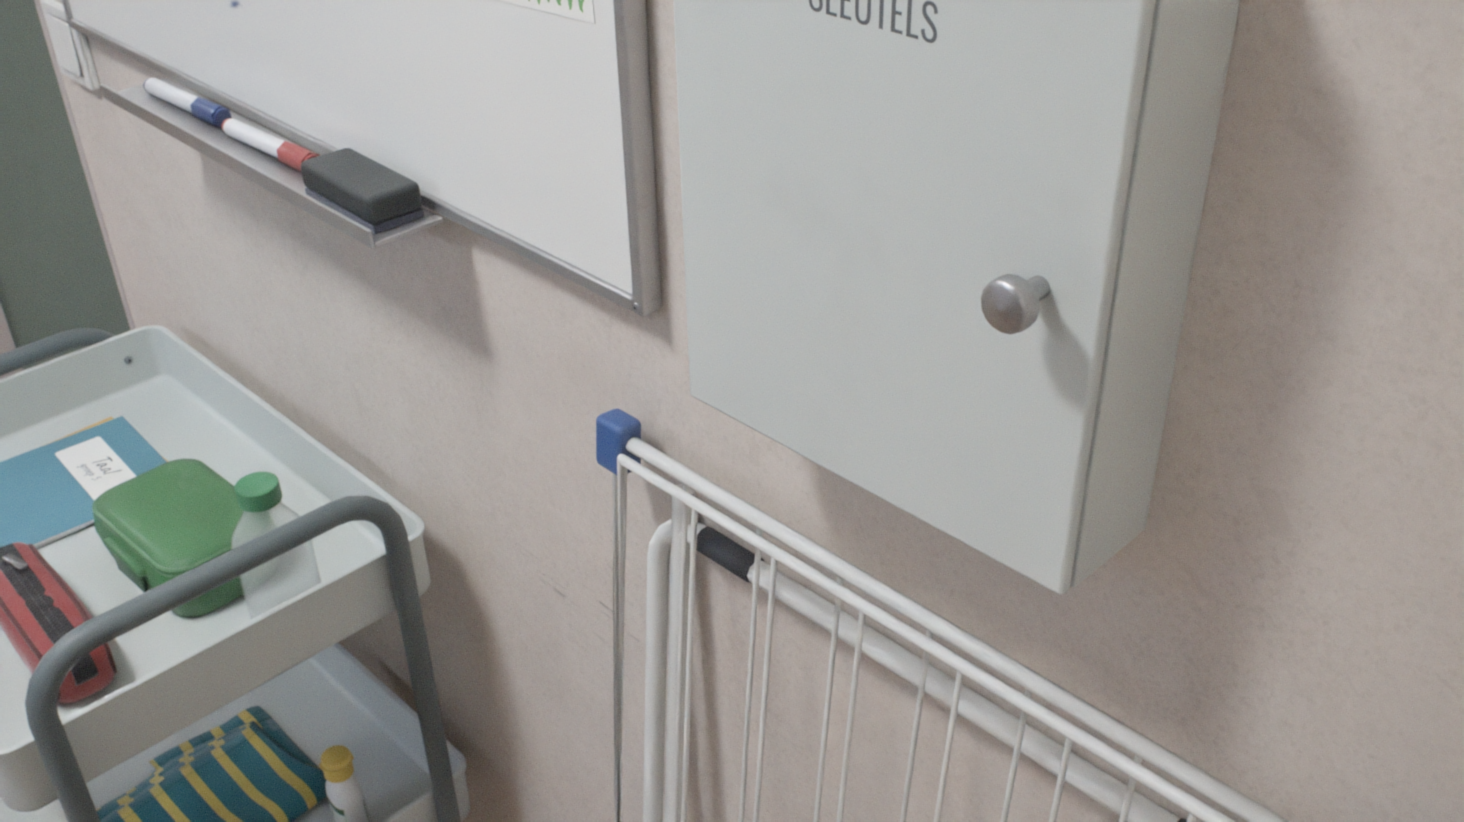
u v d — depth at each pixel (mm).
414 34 952
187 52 1236
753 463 892
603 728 1209
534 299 1005
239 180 1302
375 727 1529
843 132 618
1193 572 668
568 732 1265
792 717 980
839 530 855
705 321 747
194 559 1204
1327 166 540
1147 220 552
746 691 1011
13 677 1174
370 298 1201
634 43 791
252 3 1108
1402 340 546
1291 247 564
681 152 704
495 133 929
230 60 1179
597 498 1055
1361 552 597
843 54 599
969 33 547
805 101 627
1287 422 598
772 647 962
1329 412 581
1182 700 706
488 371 1099
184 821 1407
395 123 1020
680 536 957
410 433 1253
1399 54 503
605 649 1146
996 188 568
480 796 1497
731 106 664
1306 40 526
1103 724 712
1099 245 543
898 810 931
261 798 1426
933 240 605
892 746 906
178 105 1203
